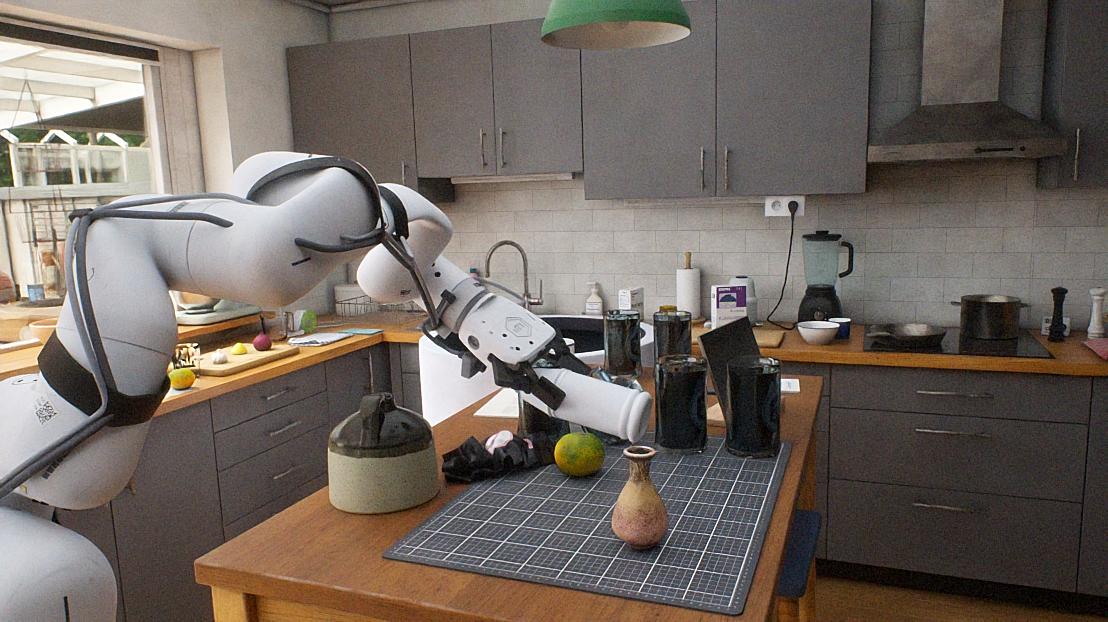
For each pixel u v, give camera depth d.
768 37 2.964
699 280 3.465
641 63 3.151
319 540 1.055
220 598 1.017
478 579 0.935
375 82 3.601
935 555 2.823
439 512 1.128
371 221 0.767
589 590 0.897
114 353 0.593
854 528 2.911
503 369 1.021
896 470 2.825
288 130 3.786
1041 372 2.575
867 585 2.968
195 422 2.571
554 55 3.275
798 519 1.762
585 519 1.089
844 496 2.906
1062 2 2.699
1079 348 2.745
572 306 3.796
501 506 1.142
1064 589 2.688
